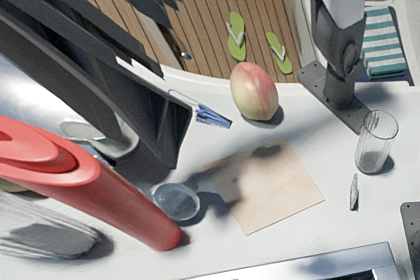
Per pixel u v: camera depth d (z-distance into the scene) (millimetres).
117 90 273
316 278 419
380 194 537
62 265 398
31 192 419
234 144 502
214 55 1687
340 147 549
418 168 574
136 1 110
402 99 622
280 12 1884
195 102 508
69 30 242
